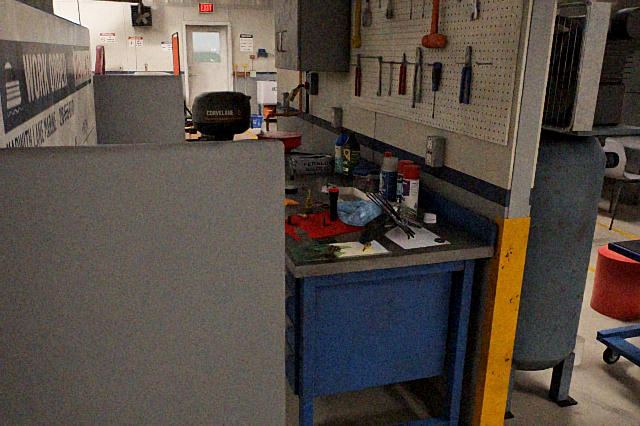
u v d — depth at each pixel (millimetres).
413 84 2268
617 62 1920
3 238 84
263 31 12124
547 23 1630
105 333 93
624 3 7248
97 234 88
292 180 2721
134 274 92
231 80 12174
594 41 1763
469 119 1917
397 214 1917
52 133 175
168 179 89
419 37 2222
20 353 90
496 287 1853
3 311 87
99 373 95
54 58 185
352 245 1798
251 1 11880
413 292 1904
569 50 1952
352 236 1902
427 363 2012
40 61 160
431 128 2205
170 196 90
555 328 2235
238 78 12246
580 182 2059
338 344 1870
